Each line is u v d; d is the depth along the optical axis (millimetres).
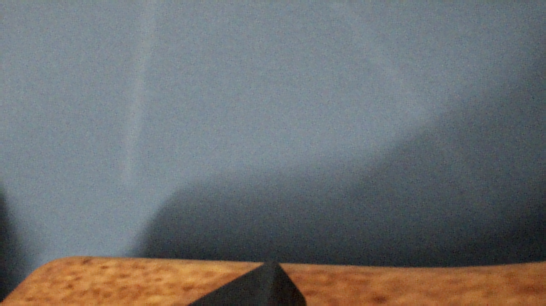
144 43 102
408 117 98
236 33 97
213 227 119
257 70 100
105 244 128
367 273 60
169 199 118
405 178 104
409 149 101
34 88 112
